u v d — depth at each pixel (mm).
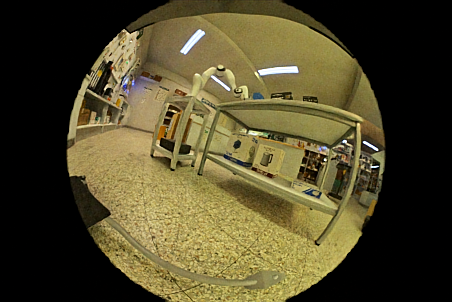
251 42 1160
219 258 185
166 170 758
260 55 1502
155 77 2268
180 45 1382
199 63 2307
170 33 805
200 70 2719
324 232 180
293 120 624
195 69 2672
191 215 379
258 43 1129
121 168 402
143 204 288
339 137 391
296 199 372
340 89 828
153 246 135
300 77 1579
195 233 279
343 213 373
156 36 720
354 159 162
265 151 731
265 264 156
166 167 820
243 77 2690
